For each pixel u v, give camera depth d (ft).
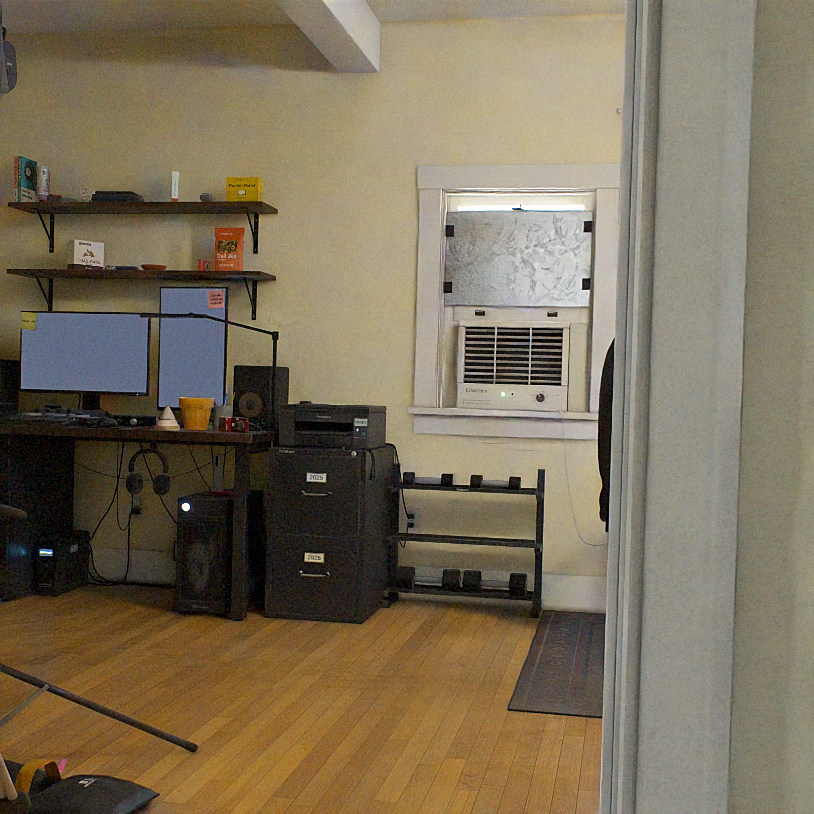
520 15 15.789
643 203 3.235
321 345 16.516
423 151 16.187
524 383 16.157
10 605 15.090
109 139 17.100
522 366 16.159
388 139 16.281
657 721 3.247
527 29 15.880
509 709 10.829
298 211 16.553
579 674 12.218
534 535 15.965
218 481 15.562
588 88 15.731
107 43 17.083
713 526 3.194
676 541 3.228
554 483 15.901
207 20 16.399
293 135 16.550
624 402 3.459
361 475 14.508
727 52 3.171
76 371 16.301
